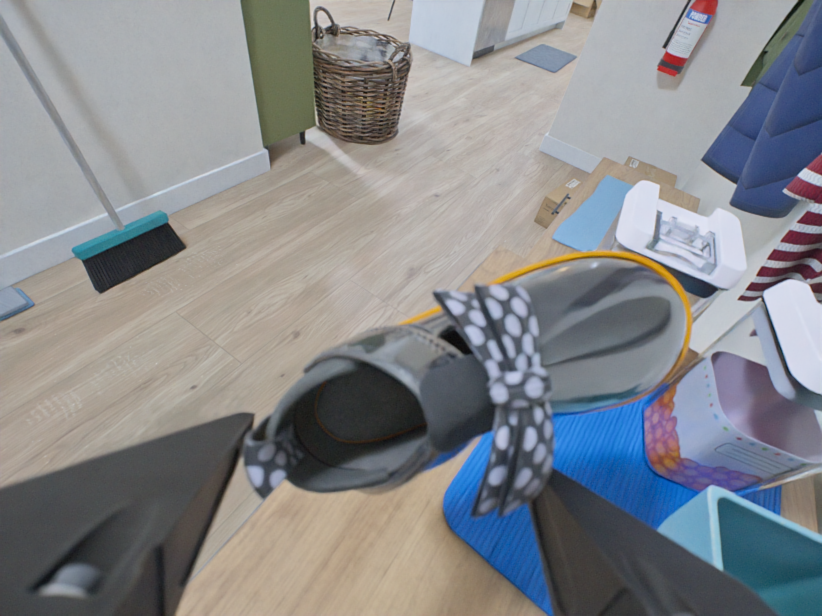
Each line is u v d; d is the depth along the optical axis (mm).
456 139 2369
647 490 288
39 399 1005
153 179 1415
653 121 2066
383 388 149
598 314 122
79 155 1055
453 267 1609
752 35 1694
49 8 980
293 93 1774
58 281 1243
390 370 93
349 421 146
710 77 1845
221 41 1366
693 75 1874
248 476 91
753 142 746
